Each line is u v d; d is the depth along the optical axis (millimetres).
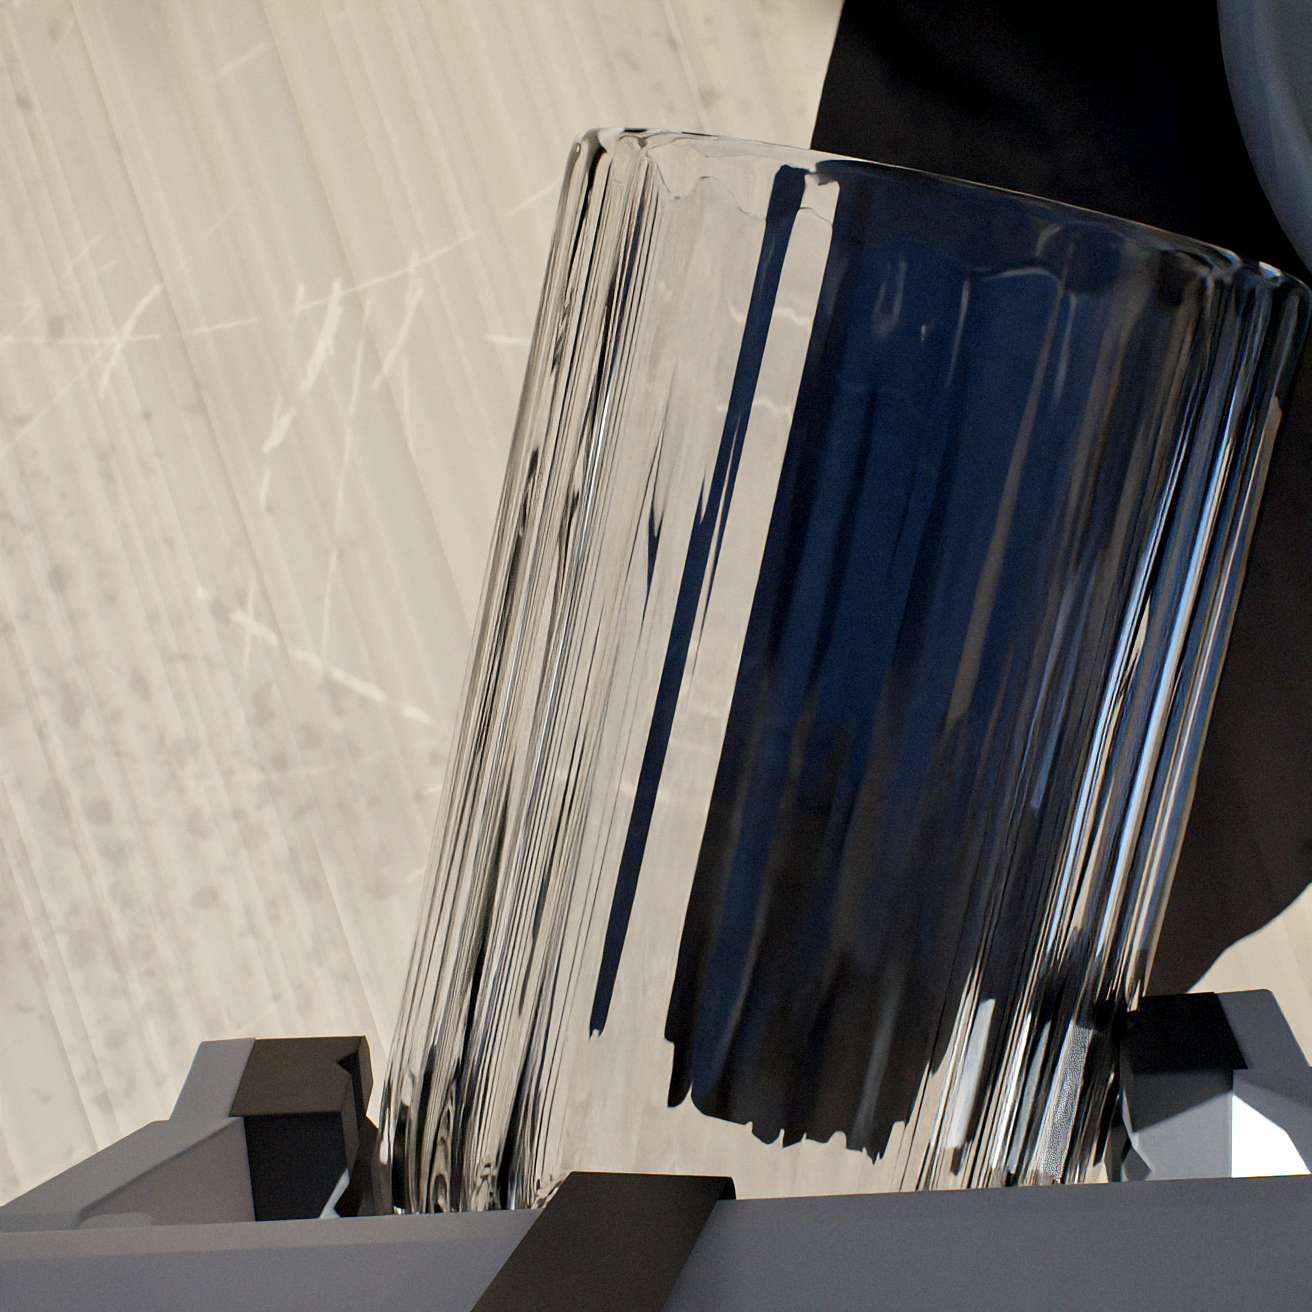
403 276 263
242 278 265
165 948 270
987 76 255
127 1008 271
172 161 266
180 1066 271
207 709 268
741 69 258
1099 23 253
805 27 257
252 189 265
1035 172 255
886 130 256
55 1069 273
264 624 267
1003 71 255
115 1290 169
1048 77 254
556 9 260
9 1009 273
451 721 265
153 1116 272
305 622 267
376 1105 269
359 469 265
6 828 272
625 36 259
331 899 268
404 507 265
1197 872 257
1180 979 257
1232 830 256
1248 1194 173
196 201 266
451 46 261
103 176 267
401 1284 168
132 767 270
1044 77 254
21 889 272
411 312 263
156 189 266
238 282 266
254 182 265
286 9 263
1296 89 231
